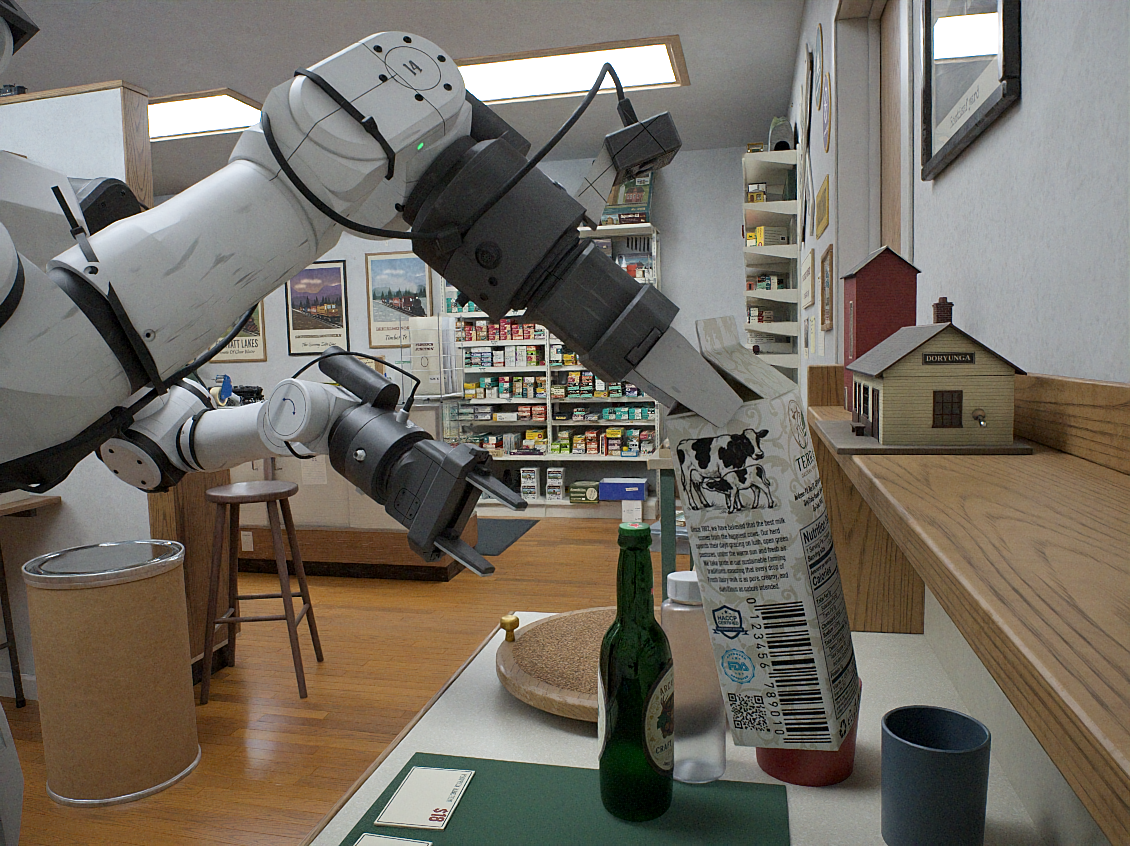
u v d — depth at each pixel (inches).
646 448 226.42
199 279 14.64
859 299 33.37
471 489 31.33
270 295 265.29
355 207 16.96
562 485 229.91
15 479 14.81
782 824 23.27
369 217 19.59
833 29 83.29
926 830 21.17
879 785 25.35
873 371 22.65
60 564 88.01
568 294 17.97
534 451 231.83
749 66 161.16
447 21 135.10
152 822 82.47
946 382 21.58
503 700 32.52
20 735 102.18
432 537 30.65
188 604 116.21
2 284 12.09
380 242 254.83
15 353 12.59
